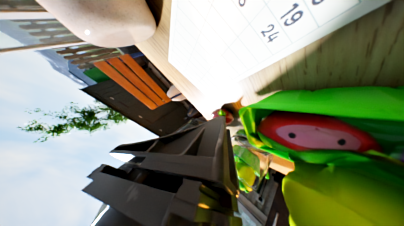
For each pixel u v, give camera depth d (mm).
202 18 62
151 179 58
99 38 75
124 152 64
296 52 53
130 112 1777
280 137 53
